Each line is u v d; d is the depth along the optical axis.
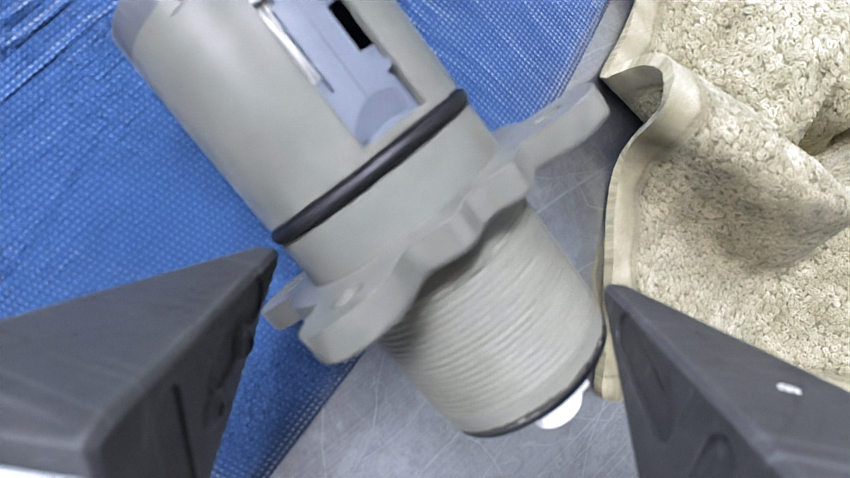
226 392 0.078
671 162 0.160
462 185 0.089
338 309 0.075
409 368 0.103
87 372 0.052
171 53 0.081
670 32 0.175
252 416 0.128
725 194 0.158
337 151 0.083
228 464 0.125
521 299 0.094
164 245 0.119
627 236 0.173
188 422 0.064
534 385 0.096
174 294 0.074
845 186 0.151
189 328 0.065
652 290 0.177
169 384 0.058
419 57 0.090
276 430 0.130
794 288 0.198
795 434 0.055
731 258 0.189
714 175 0.153
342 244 0.088
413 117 0.086
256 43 0.078
